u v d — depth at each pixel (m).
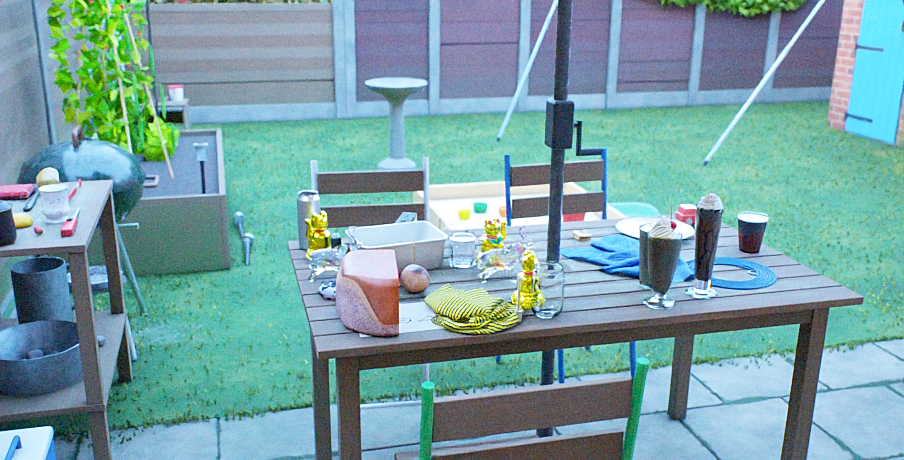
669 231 2.106
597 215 5.120
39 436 2.429
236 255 4.749
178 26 8.116
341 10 8.410
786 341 3.695
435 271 2.404
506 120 7.598
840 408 3.179
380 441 2.936
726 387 3.328
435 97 8.896
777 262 2.499
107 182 3.108
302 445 2.908
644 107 9.430
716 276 2.385
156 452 2.861
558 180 2.357
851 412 3.151
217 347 3.636
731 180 6.446
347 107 8.701
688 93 9.626
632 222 2.821
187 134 6.002
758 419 3.097
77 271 2.466
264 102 8.516
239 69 8.366
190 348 3.624
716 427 3.043
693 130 8.270
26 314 2.921
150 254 4.410
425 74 8.833
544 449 1.627
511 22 8.896
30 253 2.415
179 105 7.513
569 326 2.056
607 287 2.298
